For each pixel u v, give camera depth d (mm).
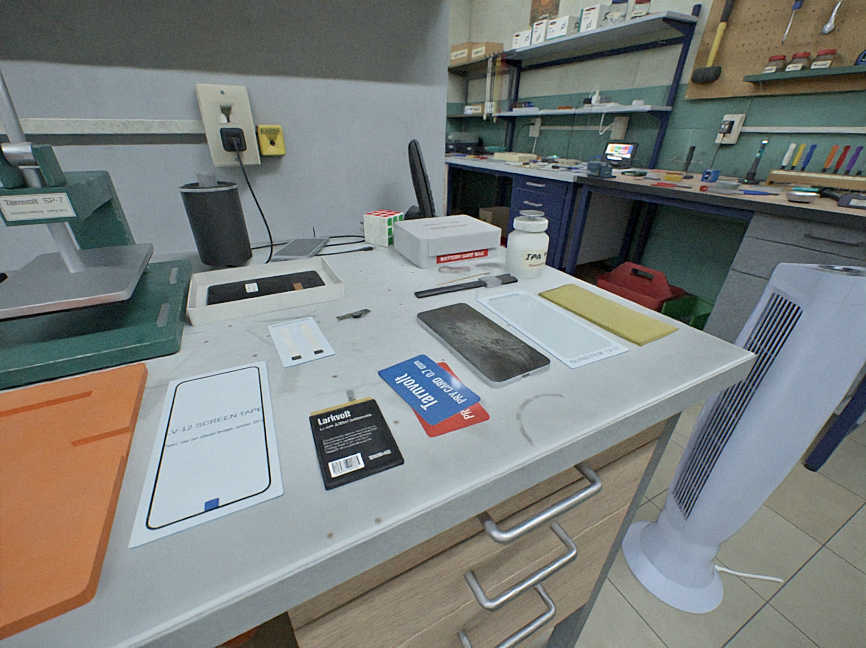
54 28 486
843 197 1059
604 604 862
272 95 623
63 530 196
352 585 267
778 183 1514
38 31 481
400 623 329
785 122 1520
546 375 336
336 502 221
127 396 293
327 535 203
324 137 687
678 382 328
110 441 257
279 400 303
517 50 2380
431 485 232
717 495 729
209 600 175
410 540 223
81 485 220
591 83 2249
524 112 2515
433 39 699
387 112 718
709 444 745
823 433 1350
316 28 611
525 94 2736
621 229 2163
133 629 165
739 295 1273
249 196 673
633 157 1961
